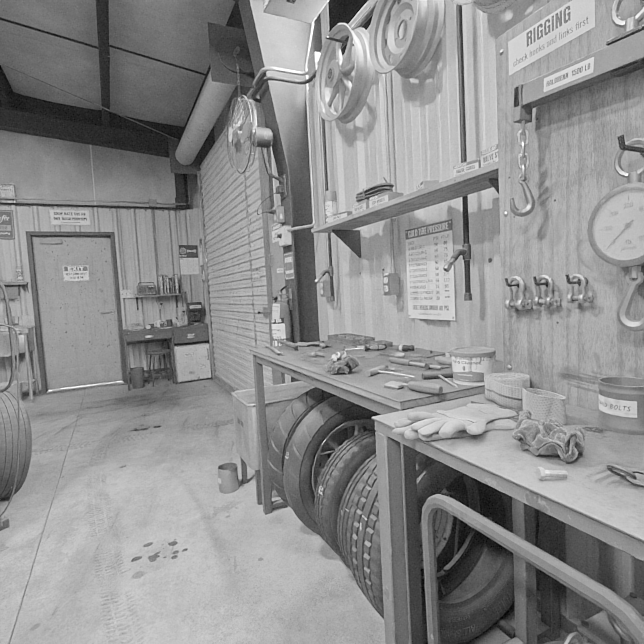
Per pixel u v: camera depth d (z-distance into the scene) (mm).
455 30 1642
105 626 1520
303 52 2823
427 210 1864
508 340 1076
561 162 915
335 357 1649
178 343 5735
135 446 3376
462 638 1258
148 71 4770
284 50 2766
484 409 872
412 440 815
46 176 5665
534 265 993
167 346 6270
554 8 902
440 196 1543
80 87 5153
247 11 2640
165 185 6301
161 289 5921
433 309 1834
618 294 834
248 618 1521
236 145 2725
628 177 757
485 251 1595
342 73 2147
